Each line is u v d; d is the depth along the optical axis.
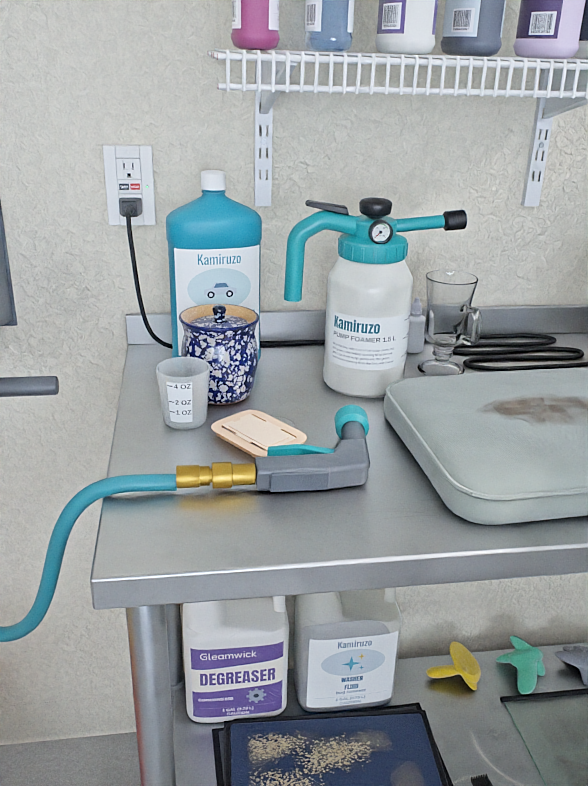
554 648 1.578
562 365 1.157
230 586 0.702
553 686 1.483
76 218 1.129
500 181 1.199
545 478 0.767
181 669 1.448
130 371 1.104
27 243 1.134
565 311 1.289
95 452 1.300
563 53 0.901
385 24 0.889
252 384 1.024
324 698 1.386
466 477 0.770
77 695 1.529
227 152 1.120
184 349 0.990
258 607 1.351
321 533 0.749
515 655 1.489
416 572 0.728
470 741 1.359
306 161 1.142
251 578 0.702
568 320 1.297
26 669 1.482
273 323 1.221
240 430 0.918
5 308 1.126
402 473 0.860
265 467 0.802
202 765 1.299
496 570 0.741
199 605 1.298
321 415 0.989
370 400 1.036
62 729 1.563
